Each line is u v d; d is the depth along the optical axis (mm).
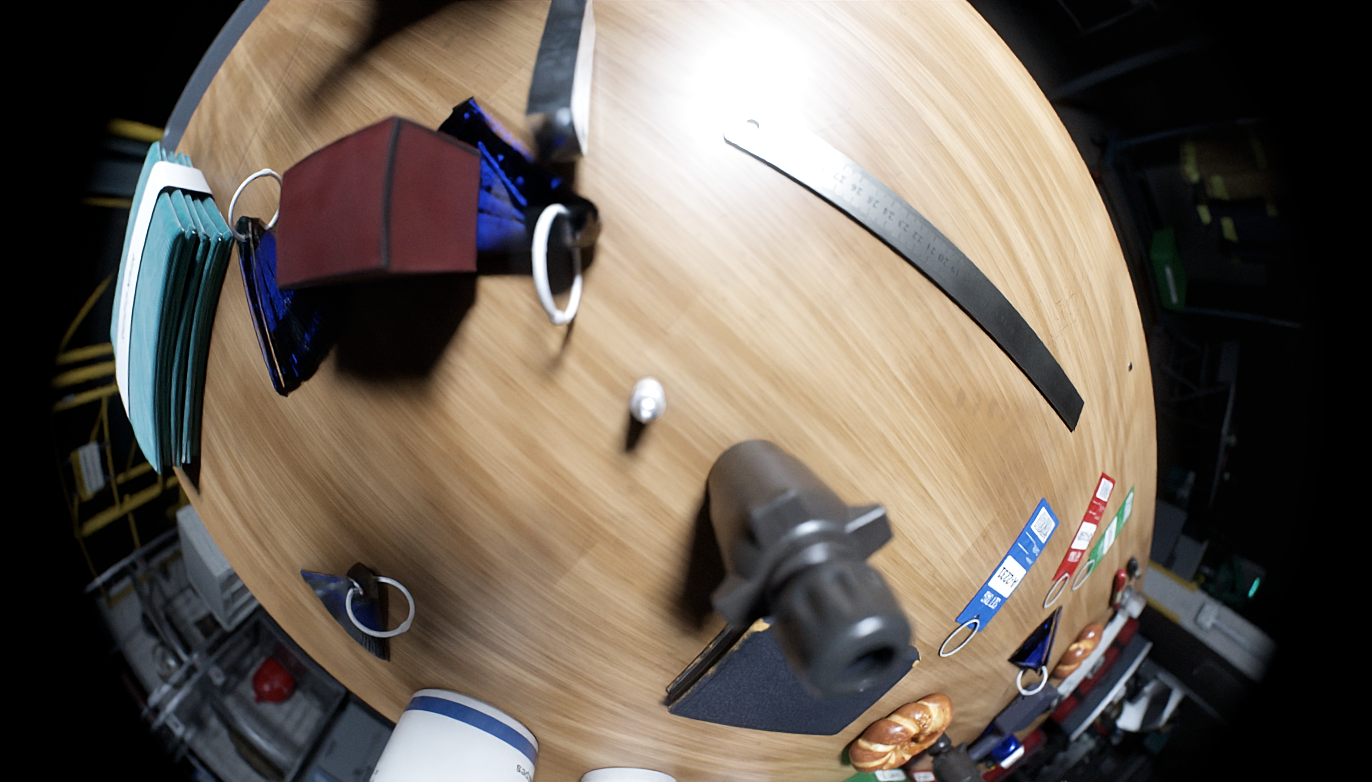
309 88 101
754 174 146
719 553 176
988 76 143
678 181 144
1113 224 1116
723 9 127
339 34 94
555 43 94
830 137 146
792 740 222
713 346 158
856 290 160
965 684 244
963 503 190
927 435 177
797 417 167
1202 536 2138
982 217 160
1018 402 183
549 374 153
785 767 234
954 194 156
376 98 115
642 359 156
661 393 143
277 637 876
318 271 82
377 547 158
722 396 162
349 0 86
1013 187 158
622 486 165
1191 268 869
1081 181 162
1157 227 1183
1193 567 691
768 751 222
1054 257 169
